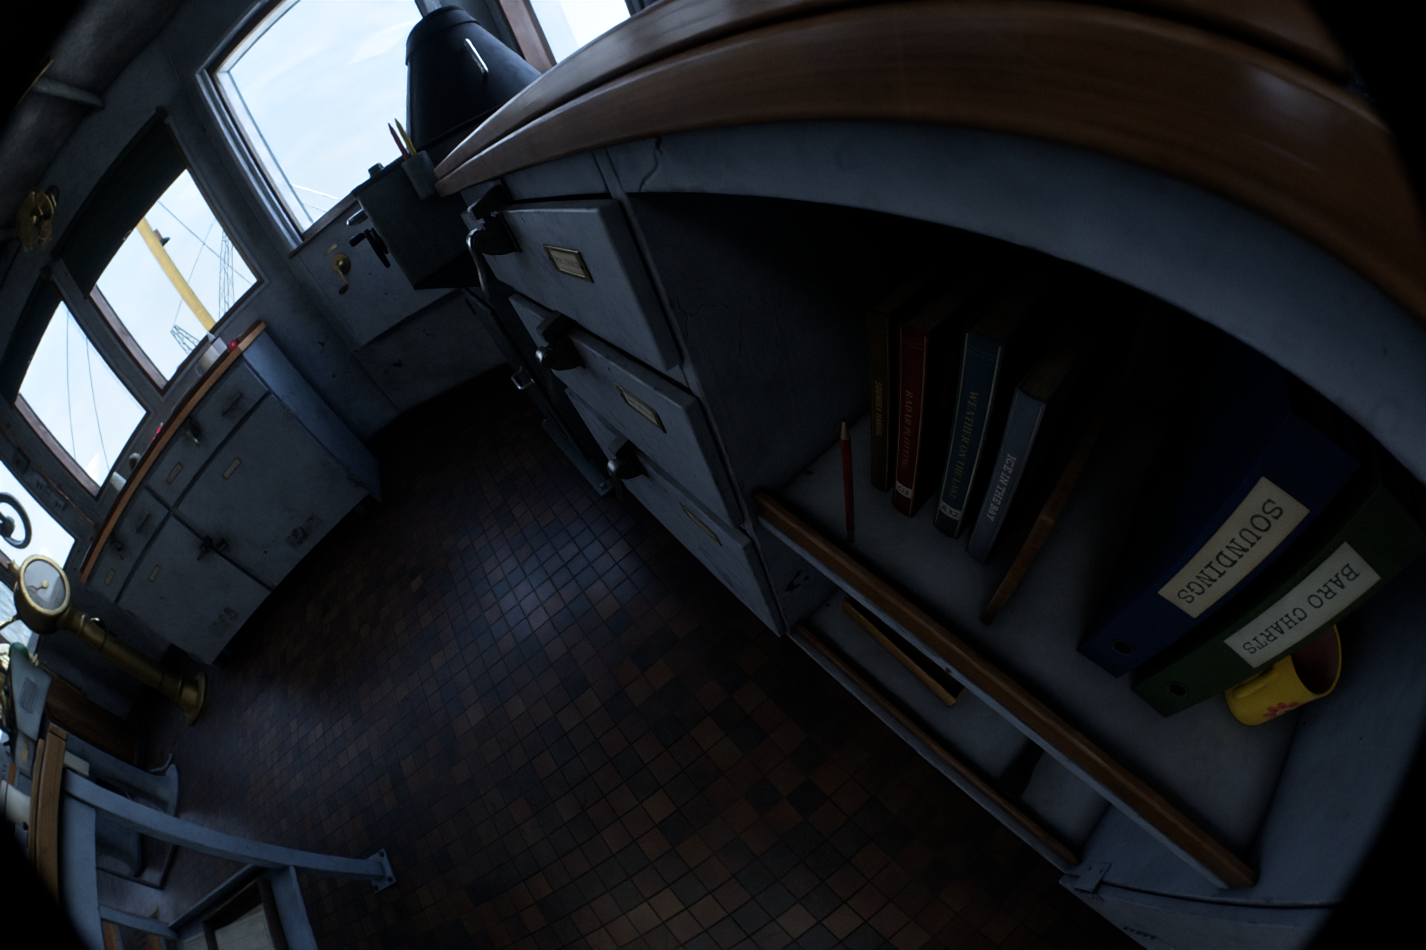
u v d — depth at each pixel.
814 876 0.555
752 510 0.482
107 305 0.731
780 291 0.352
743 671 0.848
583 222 0.263
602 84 0.138
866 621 0.691
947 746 0.557
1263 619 0.113
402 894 0.624
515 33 0.846
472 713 0.932
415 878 0.655
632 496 1.240
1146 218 0.058
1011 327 0.240
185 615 1.112
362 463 1.683
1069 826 0.393
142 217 0.665
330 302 1.350
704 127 0.117
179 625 1.094
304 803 0.814
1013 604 0.336
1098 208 0.067
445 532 1.390
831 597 0.787
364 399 1.753
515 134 0.216
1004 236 0.095
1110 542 0.328
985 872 0.459
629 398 0.473
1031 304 0.244
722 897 0.566
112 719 0.938
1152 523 0.249
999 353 0.236
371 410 1.800
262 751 0.966
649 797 0.725
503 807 0.760
